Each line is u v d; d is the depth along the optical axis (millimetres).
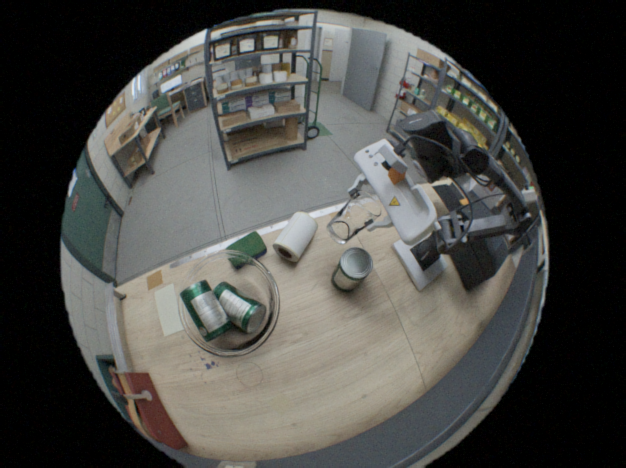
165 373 361
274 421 343
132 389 223
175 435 231
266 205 1706
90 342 501
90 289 781
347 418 352
